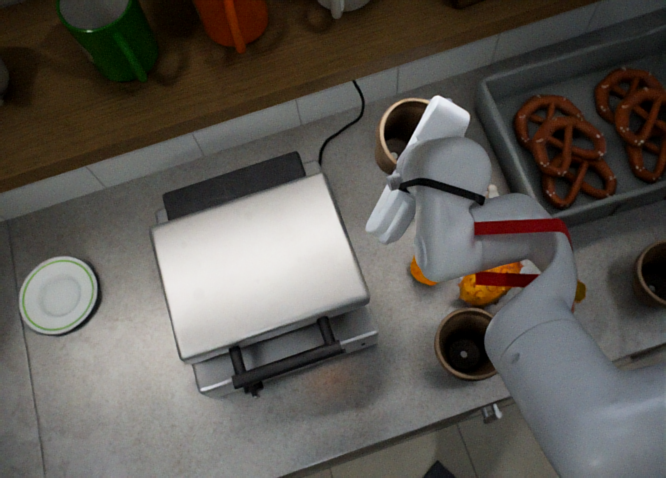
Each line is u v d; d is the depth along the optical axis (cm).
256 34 74.3
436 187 65.5
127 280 118.2
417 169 68.7
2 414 111.1
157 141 74.1
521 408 52.9
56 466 107.4
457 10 74.7
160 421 108.7
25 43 77.6
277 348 101.6
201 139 120.5
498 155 119.1
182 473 105.5
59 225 123.2
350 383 108.6
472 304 106.5
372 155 123.6
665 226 114.2
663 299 109.0
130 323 115.2
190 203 106.2
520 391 52.7
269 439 106.4
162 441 107.5
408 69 121.3
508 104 123.9
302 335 102.0
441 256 66.6
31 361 114.1
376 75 119.7
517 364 53.4
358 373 109.1
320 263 98.2
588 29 128.8
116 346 113.9
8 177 71.4
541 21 120.9
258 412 108.0
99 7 72.7
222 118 74.1
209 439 107.1
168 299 98.0
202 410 108.9
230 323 95.9
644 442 45.9
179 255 100.3
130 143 72.8
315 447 105.4
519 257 68.6
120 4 73.0
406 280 114.3
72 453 107.9
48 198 122.3
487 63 128.3
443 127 80.3
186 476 105.3
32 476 107.1
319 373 109.6
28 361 114.3
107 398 110.8
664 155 115.5
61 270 118.3
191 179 124.6
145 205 123.4
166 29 76.8
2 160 72.0
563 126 116.5
